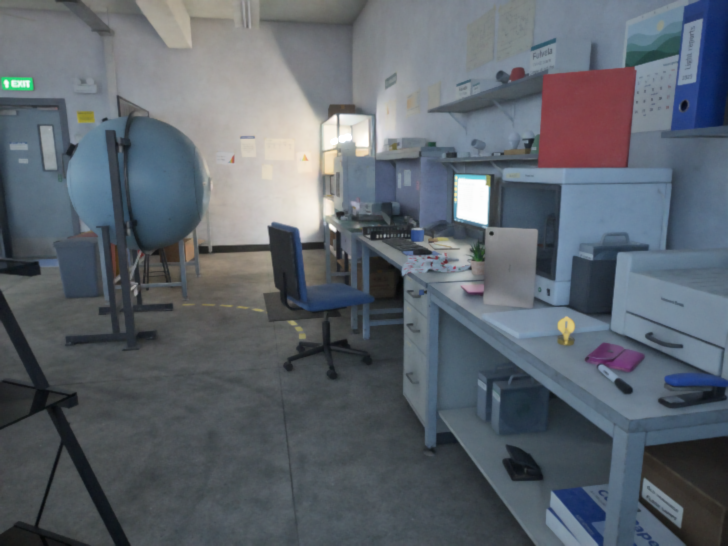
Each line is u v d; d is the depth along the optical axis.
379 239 3.386
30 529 1.676
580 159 1.797
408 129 4.893
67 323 4.182
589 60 2.168
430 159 3.552
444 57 3.895
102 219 3.585
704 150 1.676
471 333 2.242
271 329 3.996
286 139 7.507
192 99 7.154
